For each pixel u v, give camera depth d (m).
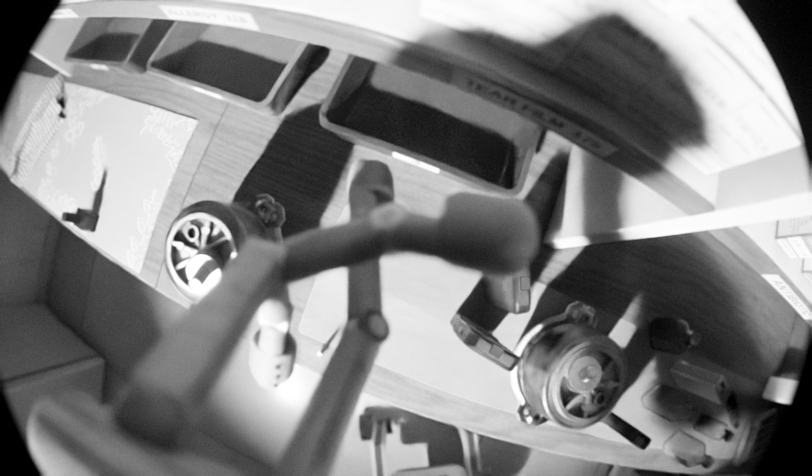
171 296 0.428
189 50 0.431
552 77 0.149
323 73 0.438
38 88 0.438
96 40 0.429
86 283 1.308
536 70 0.149
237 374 1.299
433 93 0.435
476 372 0.425
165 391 0.057
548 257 0.431
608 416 0.343
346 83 0.387
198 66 0.436
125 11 0.165
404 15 0.149
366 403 1.298
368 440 1.211
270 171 0.434
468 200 0.106
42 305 1.228
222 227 0.298
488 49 0.149
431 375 0.425
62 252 1.312
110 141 0.433
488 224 0.099
